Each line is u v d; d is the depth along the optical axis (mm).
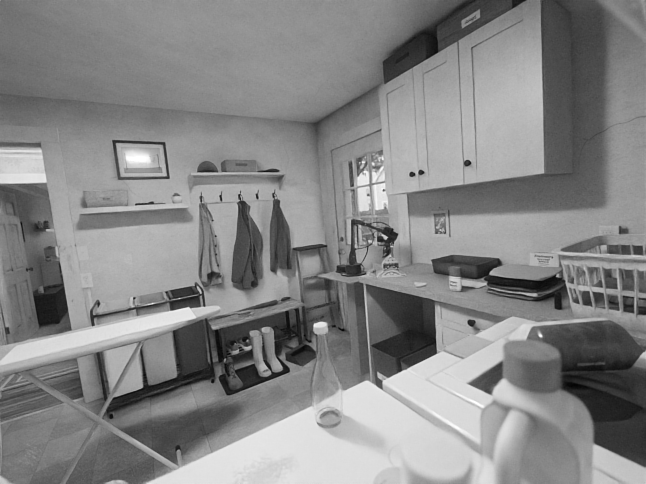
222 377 2590
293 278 3340
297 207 3334
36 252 5382
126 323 1537
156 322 1512
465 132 1579
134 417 2144
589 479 309
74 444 1912
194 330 2416
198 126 2762
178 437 1903
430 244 2252
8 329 3565
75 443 1921
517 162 1383
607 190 1361
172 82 2148
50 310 4556
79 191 2322
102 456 1791
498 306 1247
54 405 2377
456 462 215
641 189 1267
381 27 1710
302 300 3219
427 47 1744
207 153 2813
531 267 1470
